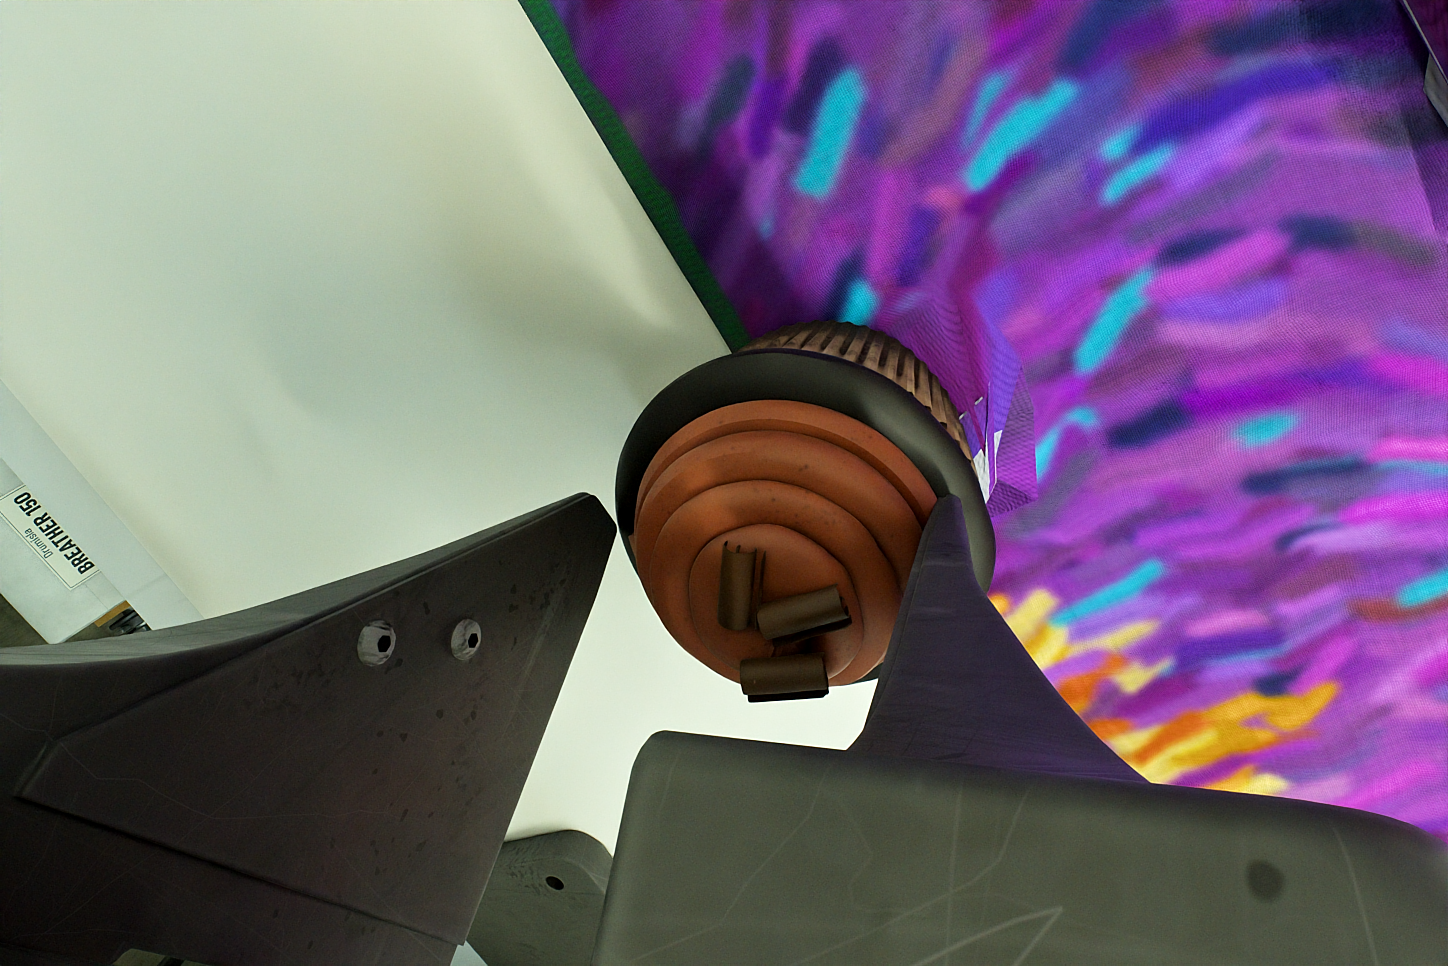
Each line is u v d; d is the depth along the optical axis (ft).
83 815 0.242
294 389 0.706
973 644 0.249
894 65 0.473
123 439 0.794
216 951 0.284
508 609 0.421
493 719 0.412
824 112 0.493
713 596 0.418
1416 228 0.437
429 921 0.375
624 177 0.544
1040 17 0.443
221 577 0.842
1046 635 0.604
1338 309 0.460
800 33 0.479
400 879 0.358
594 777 0.815
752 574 0.403
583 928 0.872
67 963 0.218
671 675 0.728
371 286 0.639
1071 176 0.472
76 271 0.717
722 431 0.442
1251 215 0.455
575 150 0.549
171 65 0.605
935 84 0.471
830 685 0.454
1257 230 0.458
